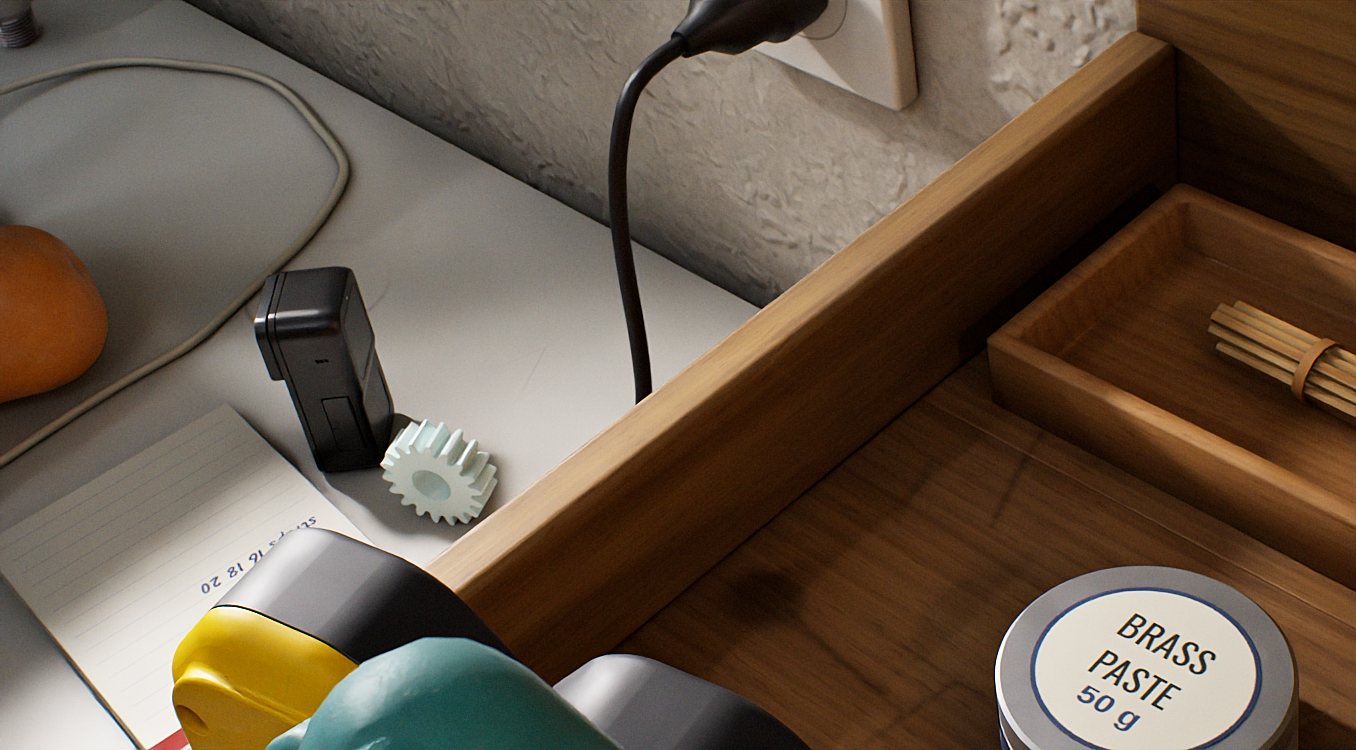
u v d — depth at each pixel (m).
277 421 0.878
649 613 0.545
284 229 0.973
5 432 0.900
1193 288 0.600
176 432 0.870
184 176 1.016
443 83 1.000
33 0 1.158
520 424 0.853
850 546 0.556
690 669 0.534
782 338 0.542
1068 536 0.547
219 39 1.101
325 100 1.045
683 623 0.546
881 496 0.567
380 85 1.049
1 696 0.791
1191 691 0.473
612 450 0.522
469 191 0.973
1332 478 0.541
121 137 1.048
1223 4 0.588
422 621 0.369
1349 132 0.581
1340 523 0.510
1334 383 0.548
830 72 0.757
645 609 0.543
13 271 0.872
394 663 0.159
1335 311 0.584
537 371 0.875
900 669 0.524
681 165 0.888
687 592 0.553
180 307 0.943
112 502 0.845
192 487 0.844
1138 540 0.543
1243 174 0.618
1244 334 0.564
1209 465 0.533
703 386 0.534
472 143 1.012
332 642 0.364
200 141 1.036
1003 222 0.583
